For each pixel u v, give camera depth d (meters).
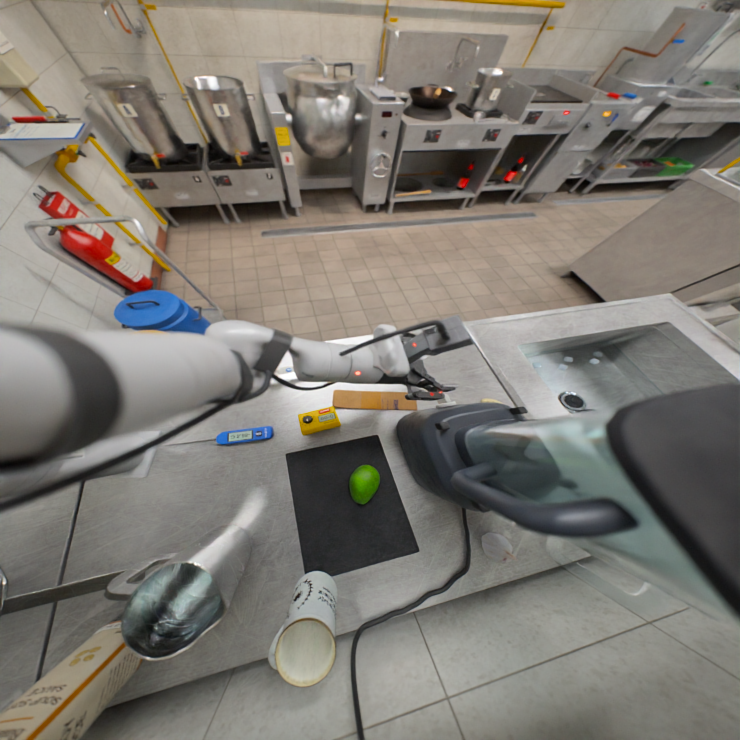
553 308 1.870
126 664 0.280
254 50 1.639
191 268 1.910
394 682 0.281
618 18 1.810
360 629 0.336
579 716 0.223
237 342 0.202
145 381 0.092
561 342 0.706
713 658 0.247
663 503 0.104
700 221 1.299
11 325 0.069
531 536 0.410
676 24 1.691
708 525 0.098
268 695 0.293
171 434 0.148
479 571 0.383
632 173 2.678
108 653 0.272
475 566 0.386
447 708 0.247
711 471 0.107
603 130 2.021
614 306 0.714
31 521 0.389
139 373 0.090
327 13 1.548
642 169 2.617
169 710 0.297
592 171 2.706
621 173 2.624
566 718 0.223
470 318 1.777
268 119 2.004
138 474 0.421
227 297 1.772
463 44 1.714
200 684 0.323
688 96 2.236
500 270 2.074
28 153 0.998
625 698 0.229
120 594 0.273
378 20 1.612
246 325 0.211
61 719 0.218
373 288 1.890
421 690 0.267
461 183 2.333
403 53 1.702
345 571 0.374
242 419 0.488
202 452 0.453
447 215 2.484
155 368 0.098
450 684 0.268
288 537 0.394
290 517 0.408
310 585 0.338
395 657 0.310
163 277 1.845
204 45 1.580
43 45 1.331
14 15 1.202
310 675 0.265
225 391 0.164
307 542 0.390
